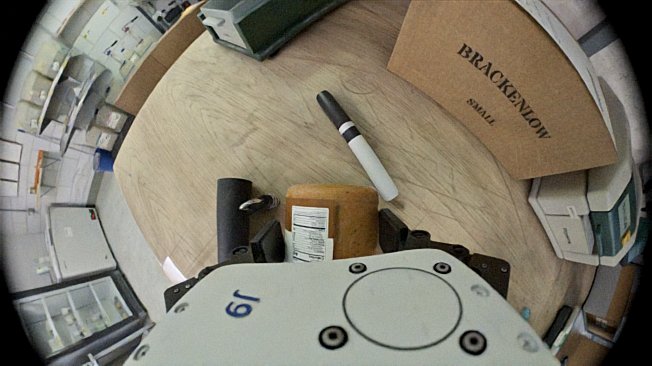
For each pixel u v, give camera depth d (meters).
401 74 0.181
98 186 1.249
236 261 0.074
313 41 0.199
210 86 0.202
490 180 0.166
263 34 0.164
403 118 0.180
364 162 0.164
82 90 0.441
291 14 0.166
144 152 0.202
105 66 0.694
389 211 0.113
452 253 0.063
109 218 1.206
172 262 0.180
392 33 0.194
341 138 0.182
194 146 0.193
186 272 0.178
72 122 0.463
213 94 0.200
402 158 0.176
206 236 0.181
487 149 0.170
